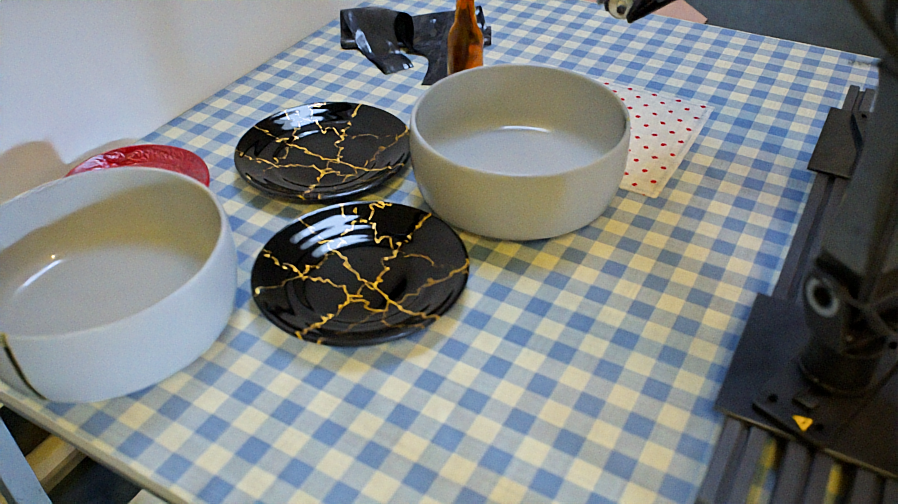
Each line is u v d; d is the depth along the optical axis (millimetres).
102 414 836
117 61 1180
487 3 1668
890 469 715
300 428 818
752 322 861
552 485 760
